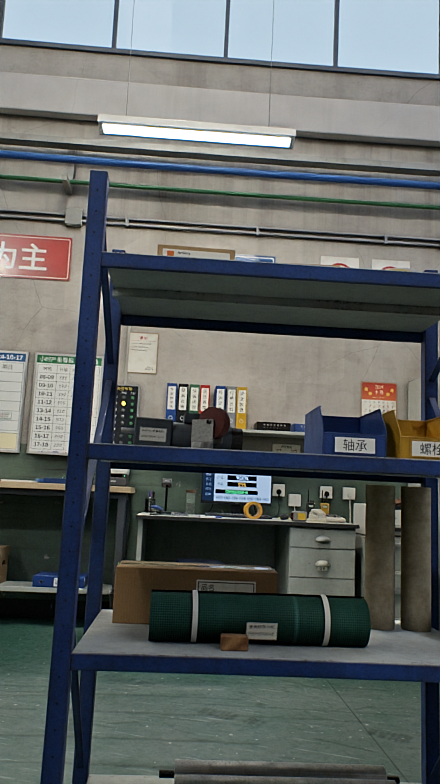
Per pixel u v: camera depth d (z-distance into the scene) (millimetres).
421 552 1866
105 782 1842
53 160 5103
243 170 5168
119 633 1629
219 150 5240
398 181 5233
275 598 1593
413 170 5346
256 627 1543
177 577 1777
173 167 5141
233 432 1853
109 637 1580
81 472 1472
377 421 1675
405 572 1876
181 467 2018
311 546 4328
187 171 5169
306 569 4305
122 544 4515
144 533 4563
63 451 4984
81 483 1468
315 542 4333
